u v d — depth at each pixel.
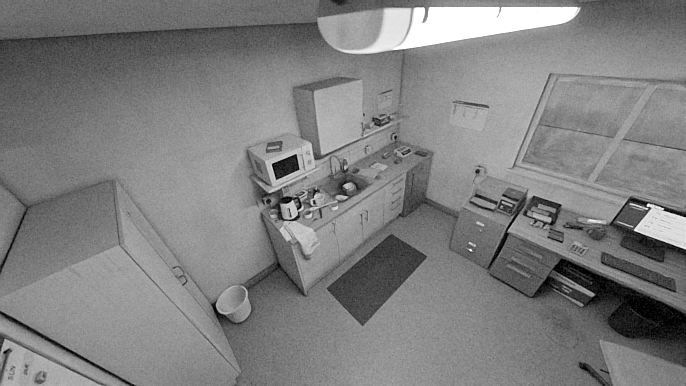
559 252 1.977
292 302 2.533
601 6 1.699
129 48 1.350
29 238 1.074
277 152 1.947
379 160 3.186
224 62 1.699
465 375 1.914
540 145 5.207
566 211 2.381
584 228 2.178
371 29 0.346
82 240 1.041
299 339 2.222
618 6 1.644
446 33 0.475
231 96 1.819
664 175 3.997
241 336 2.276
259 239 2.565
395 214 3.319
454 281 2.617
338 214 2.324
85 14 0.532
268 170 1.884
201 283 2.283
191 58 1.561
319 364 2.044
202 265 2.215
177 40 1.478
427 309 2.380
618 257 1.882
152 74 1.461
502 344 2.079
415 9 0.372
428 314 2.338
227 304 2.433
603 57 1.796
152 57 1.431
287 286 2.697
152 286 1.169
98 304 1.037
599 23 1.739
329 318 2.367
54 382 0.880
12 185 1.249
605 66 1.808
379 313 2.377
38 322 0.917
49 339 0.983
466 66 2.521
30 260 0.959
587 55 1.853
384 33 0.356
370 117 3.032
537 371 1.903
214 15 0.797
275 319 2.392
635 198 1.871
